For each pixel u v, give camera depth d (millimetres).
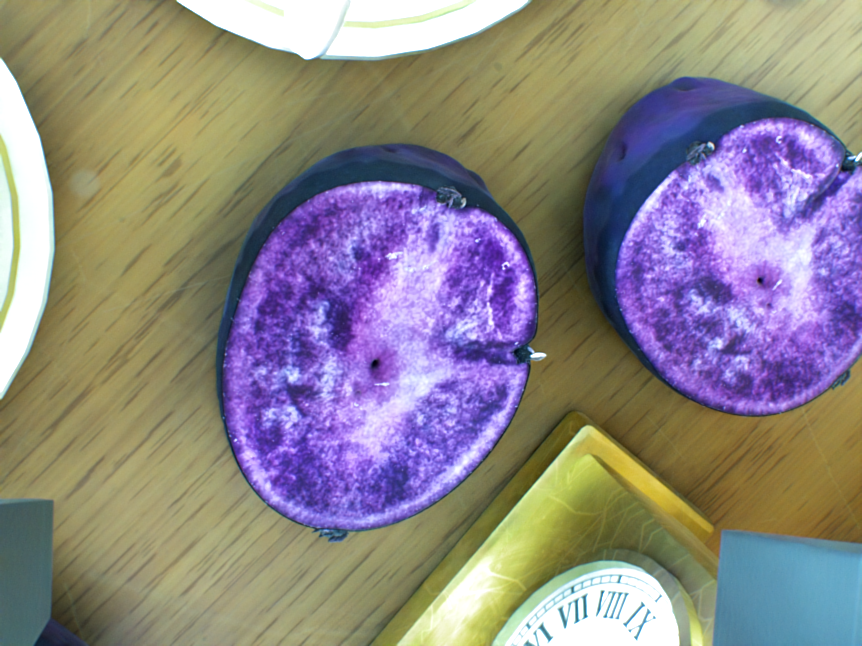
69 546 299
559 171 308
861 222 300
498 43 292
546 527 315
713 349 303
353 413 277
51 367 283
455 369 277
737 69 314
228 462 305
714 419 347
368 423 279
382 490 288
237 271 263
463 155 298
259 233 257
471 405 282
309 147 286
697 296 293
